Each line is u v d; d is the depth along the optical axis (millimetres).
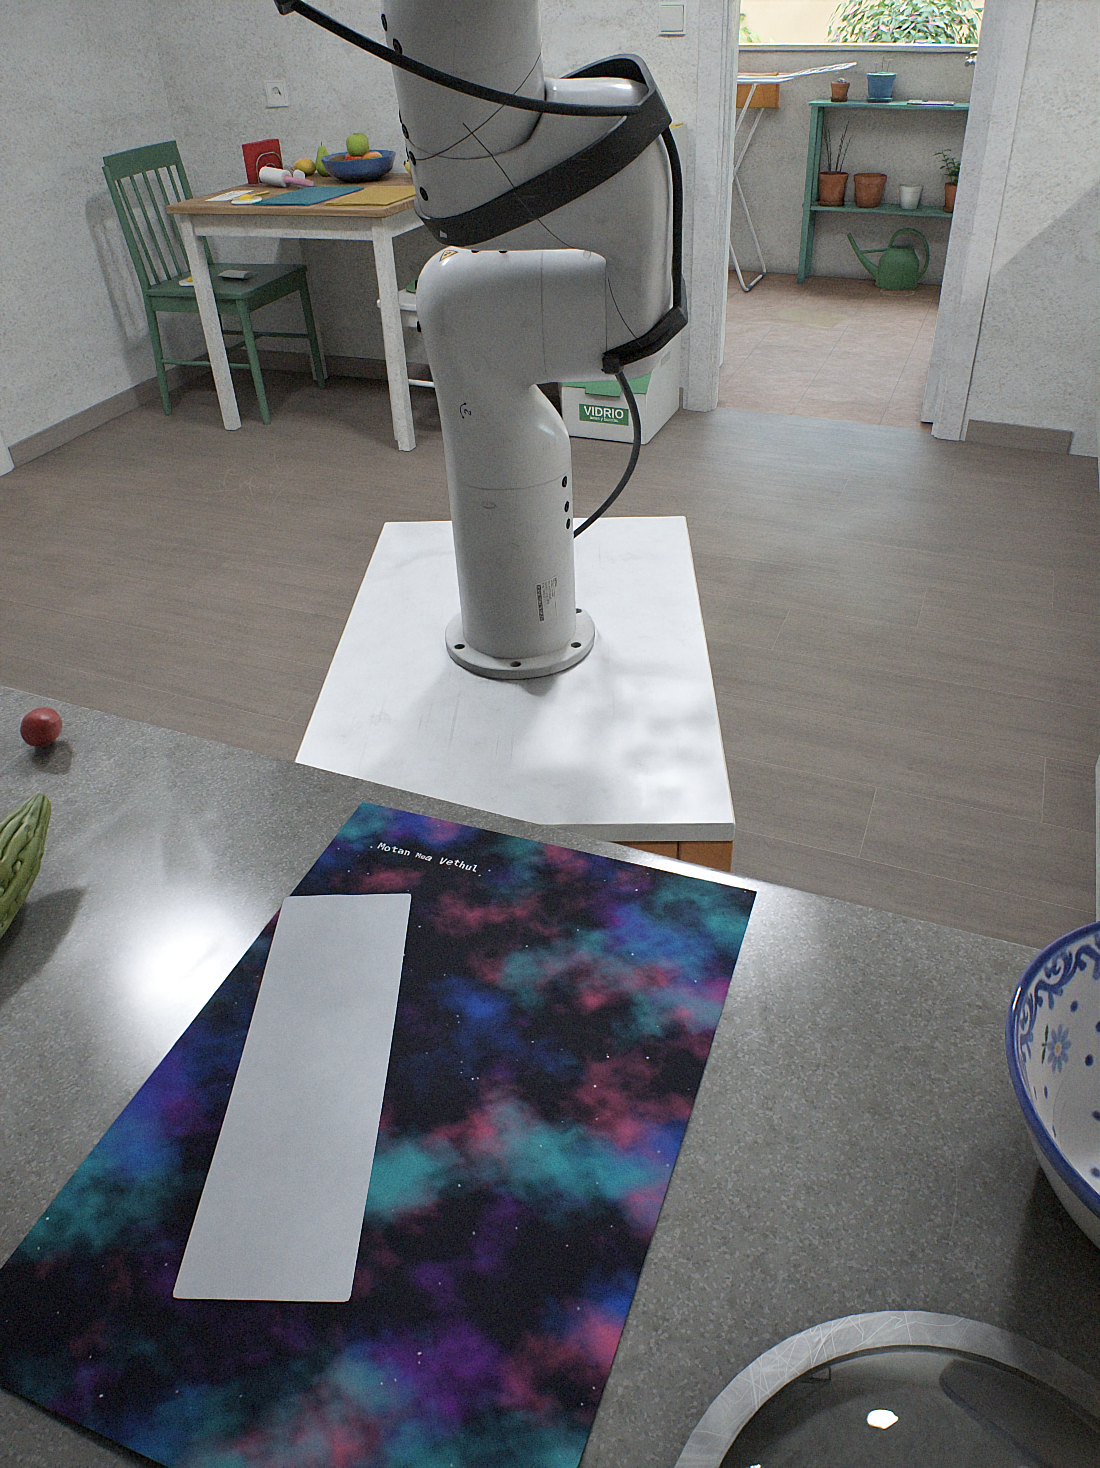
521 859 504
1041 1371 300
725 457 3216
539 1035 420
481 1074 406
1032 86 2664
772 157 4866
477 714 783
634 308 648
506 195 578
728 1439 291
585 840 514
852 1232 349
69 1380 315
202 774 568
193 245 3211
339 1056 414
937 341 3234
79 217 3423
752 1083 399
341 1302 335
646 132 559
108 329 3653
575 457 3257
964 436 3267
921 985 433
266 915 481
